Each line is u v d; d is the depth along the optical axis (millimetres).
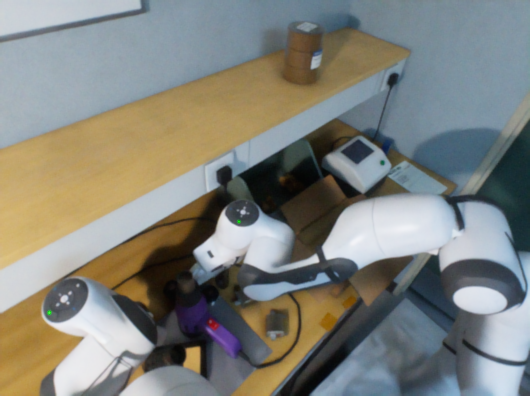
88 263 1016
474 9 1085
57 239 593
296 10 1156
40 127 769
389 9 1269
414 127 1425
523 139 1249
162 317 918
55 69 726
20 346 841
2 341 846
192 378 359
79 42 731
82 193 647
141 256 1046
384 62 1172
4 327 869
